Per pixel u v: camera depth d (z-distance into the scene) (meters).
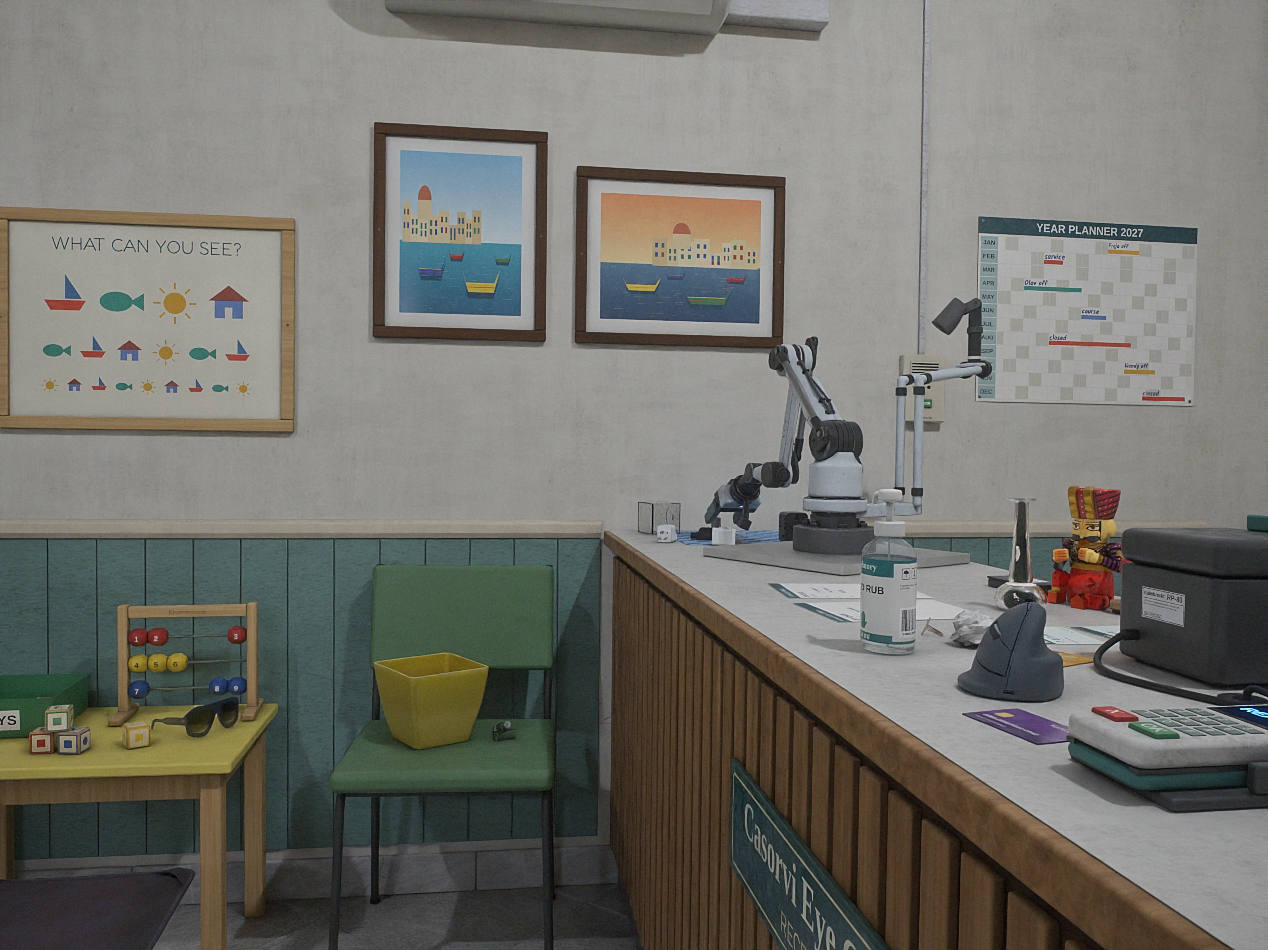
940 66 2.635
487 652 2.345
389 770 1.952
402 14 2.426
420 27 2.433
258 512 2.410
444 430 2.470
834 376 2.616
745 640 1.148
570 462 2.519
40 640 2.337
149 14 2.339
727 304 2.559
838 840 0.910
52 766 1.898
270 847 2.429
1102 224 2.712
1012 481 2.699
